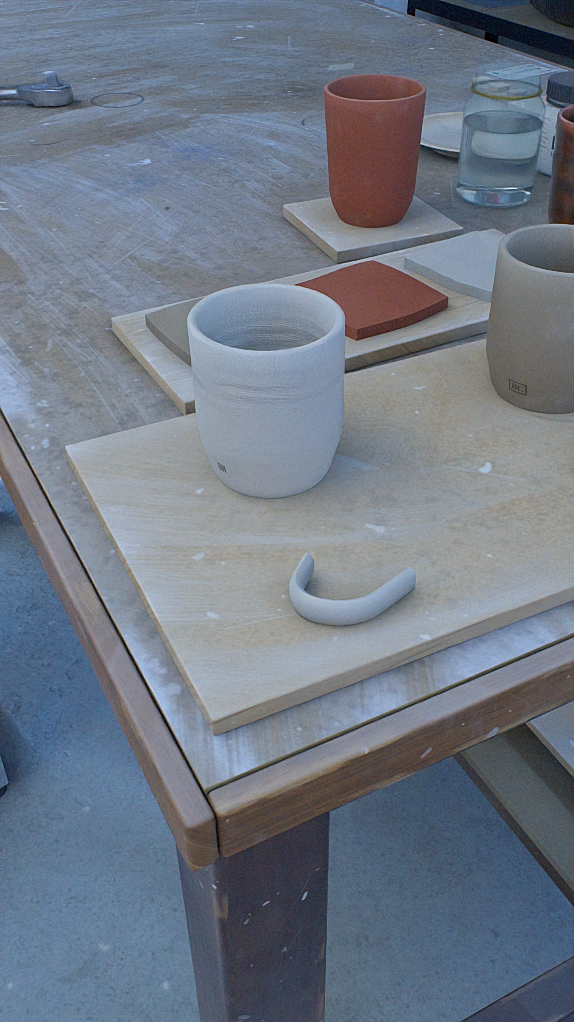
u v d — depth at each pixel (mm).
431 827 1437
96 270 824
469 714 447
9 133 1130
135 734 438
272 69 1356
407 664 463
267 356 483
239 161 1046
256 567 501
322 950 578
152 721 437
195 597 483
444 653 468
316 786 420
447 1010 1227
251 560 506
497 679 456
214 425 522
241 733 431
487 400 630
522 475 564
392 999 1238
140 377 680
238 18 1625
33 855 1405
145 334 706
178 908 1339
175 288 795
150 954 1287
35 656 1718
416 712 440
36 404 653
